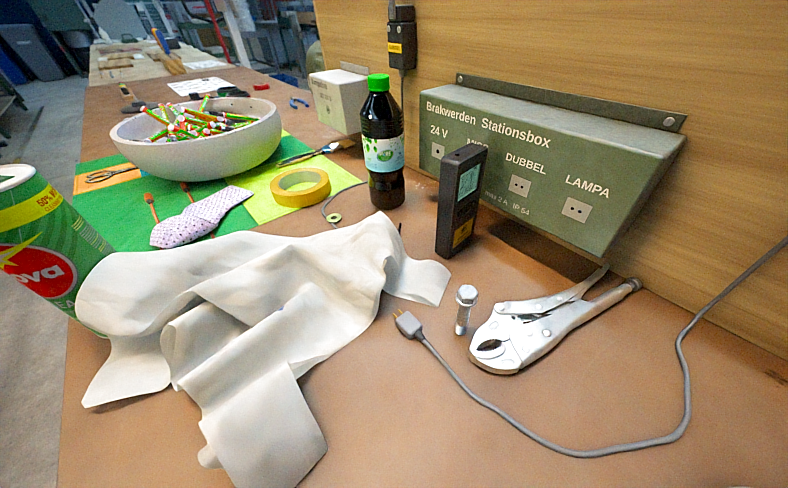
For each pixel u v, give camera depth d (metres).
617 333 0.304
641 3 0.244
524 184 0.333
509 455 0.226
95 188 0.562
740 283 0.278
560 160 0.289
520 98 0.357
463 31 0.377
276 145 0.616
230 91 0.887
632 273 0.352
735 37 0.215
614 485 0.211
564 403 0.253
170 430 0.243
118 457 0.229
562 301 0.317
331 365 0.283
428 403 0.255
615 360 0.282
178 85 1.247
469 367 0.279
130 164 0.643
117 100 1.075
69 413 0.255
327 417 0.248
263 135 0.557
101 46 2.629
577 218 0.303
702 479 0.212
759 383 0.263
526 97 0.351
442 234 0.369
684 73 0.243
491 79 0.375
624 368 0.276
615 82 0.281
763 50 0.208
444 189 0.326
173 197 0.531
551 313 0.313
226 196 0.514
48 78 5.532
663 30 0.241
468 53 0.386
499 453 0.227
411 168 0.604
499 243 0.418
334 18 0.572
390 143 0.402
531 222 0.350
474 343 0.281
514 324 0.298
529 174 0.323
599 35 0.274
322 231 0.447
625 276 0.360
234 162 0.535
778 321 0.269
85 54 5.668
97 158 0.674
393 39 0.439
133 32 3.329
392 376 0.274
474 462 0.223
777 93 0.212
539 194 0.324
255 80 1.299
